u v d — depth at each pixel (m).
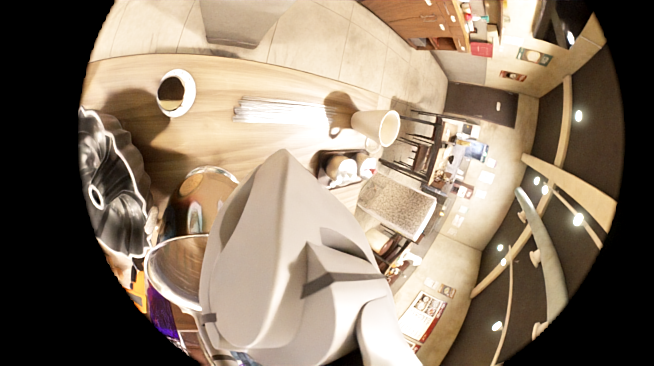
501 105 2.705
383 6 1.043
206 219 0.089
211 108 0.195
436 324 1.039
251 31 0.488
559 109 0.964
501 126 2.746
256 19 0.391
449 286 1.892
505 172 2.640
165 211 0.075
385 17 1.224
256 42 0.626
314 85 0.333
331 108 0.384
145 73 0.078
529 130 2.150
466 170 3.442
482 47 1.452
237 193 0.075
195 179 0.136
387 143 0.398
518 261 0.910
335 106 0.391
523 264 0.742
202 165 0.199
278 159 0.081
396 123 0.409
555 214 0.611
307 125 0.349
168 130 0.139
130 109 0.066
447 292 1.743
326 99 0.366
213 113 0.200
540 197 1.181
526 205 1.351
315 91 0.339
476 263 2.349
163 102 0.109
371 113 0.385
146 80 0.084
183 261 0.084
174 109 0.127
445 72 3.242
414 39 1.636
